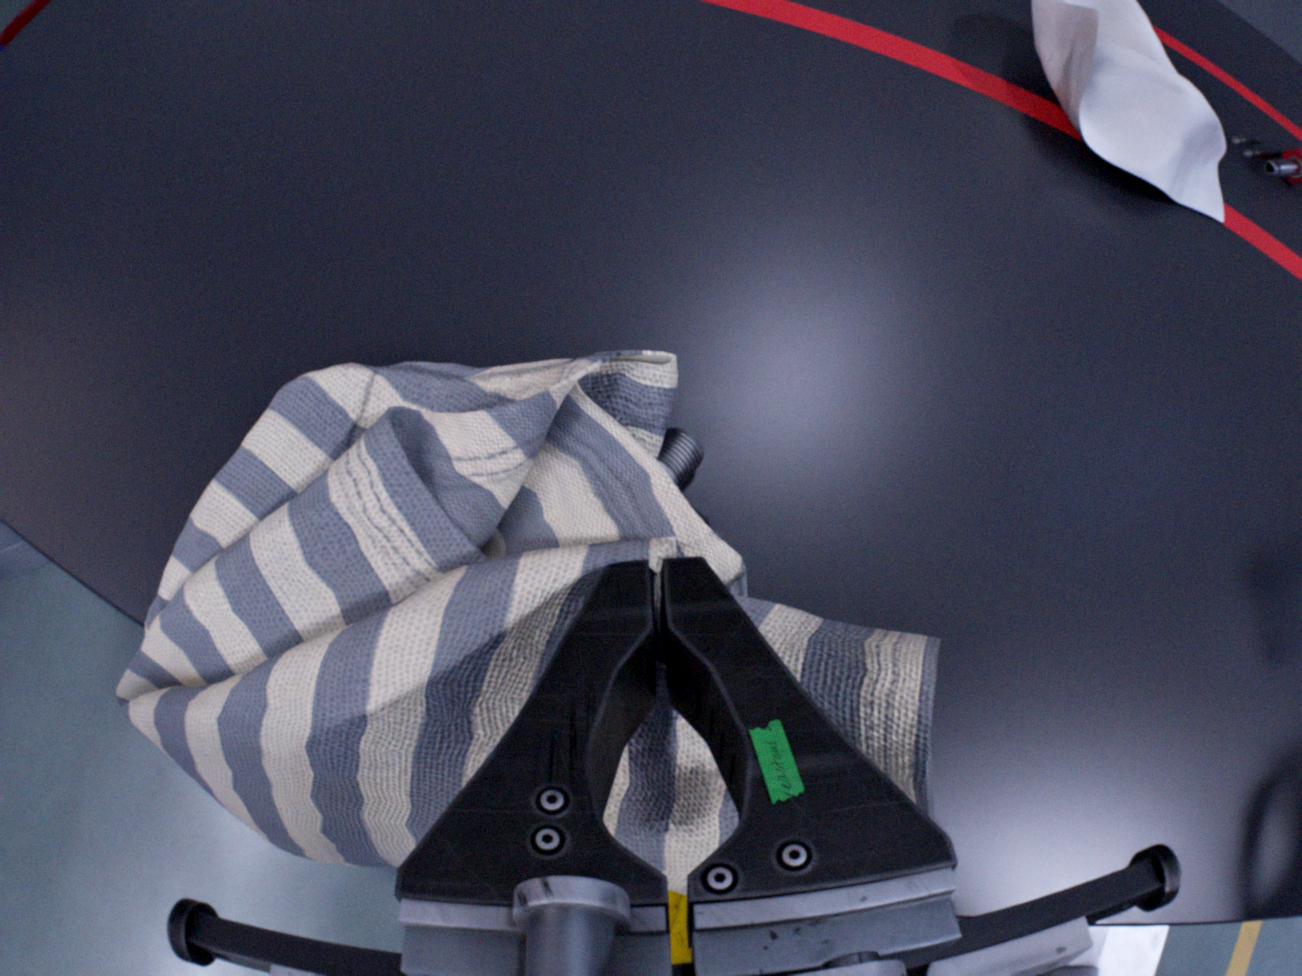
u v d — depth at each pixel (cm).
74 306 20.8
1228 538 21.3
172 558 17.0
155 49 27.0
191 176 23.4
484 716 15.7
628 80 26.4
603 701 12.2
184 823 72.0
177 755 15.5
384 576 16.4
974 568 20.1
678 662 13.9
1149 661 19.4
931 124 27.2
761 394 21.6
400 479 16.4
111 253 21.8
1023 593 19.9
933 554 20.2
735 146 25.4
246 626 15.9
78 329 20.5
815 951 8.3
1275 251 28.4
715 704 12.9
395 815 15.9
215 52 26.7
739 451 20.8
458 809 10.2
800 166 25.3
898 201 25.2
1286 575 21.0
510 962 8.2
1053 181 27.0
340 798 15.4
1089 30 23.5
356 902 72.0
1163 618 20.0
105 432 19.2
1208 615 20.1
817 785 10.6
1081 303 24.4
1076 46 24.8
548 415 16.7
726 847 9.7
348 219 22.9
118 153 23.9
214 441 19.5
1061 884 16.6
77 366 19.9
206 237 22.3
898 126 26.9
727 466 20.6
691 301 22.6
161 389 20.0
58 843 66.0
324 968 8.1
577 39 27.3
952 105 28.0
